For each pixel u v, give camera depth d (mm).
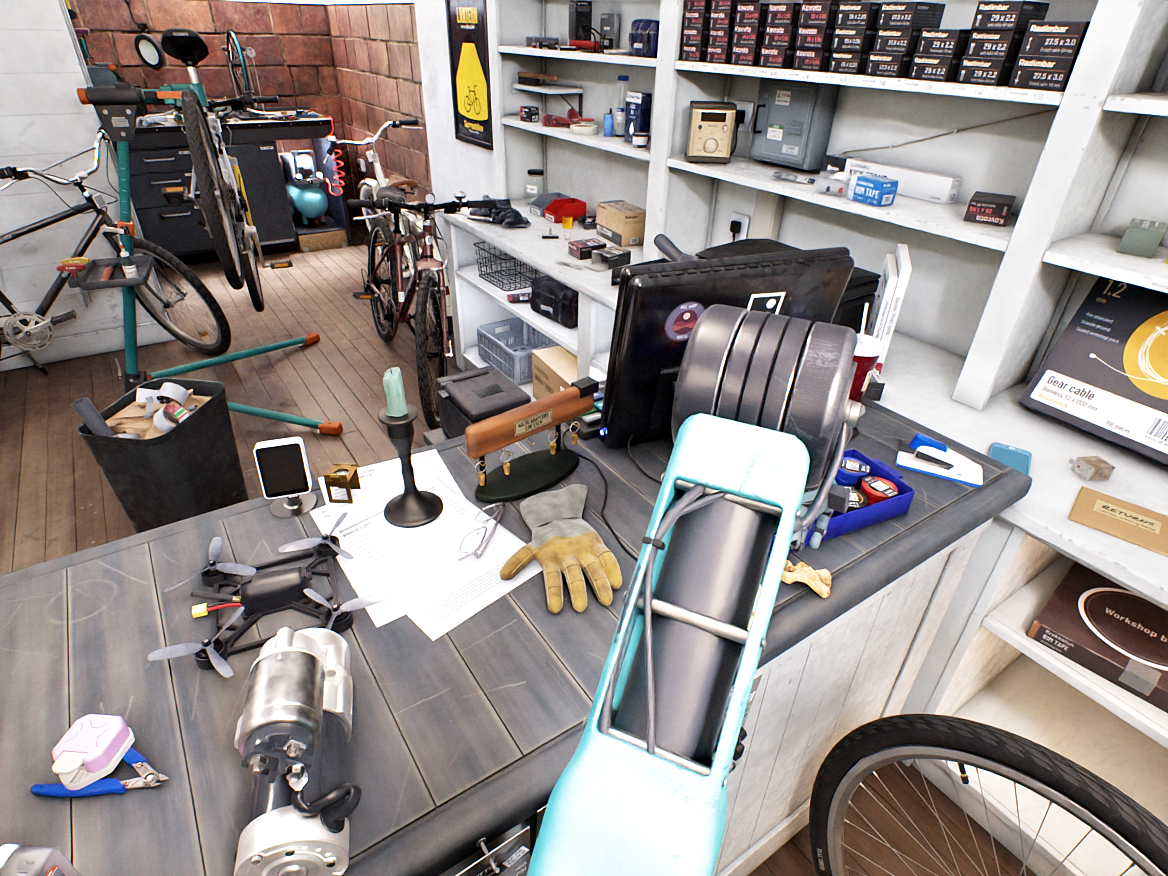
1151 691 1191
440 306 3018
